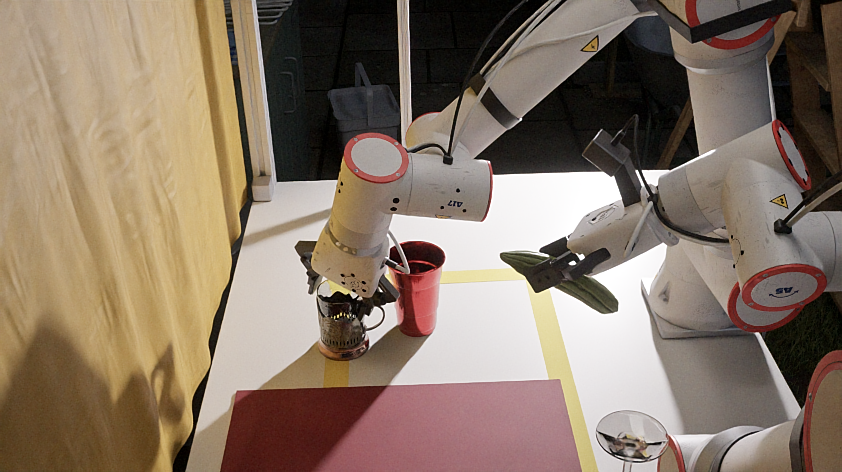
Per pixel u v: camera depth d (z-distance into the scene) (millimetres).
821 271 836
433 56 4588
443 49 4670
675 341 1376
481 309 1455
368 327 1421
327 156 3665
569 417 1241
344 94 3592
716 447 836
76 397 820
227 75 1614
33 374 729
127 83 1032
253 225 1688
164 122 1159
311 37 4864
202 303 1366
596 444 1197
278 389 1297
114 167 973
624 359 1343
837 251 844
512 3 5297
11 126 703
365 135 1109
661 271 1411
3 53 698
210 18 1452
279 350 1376
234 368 1342
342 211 1131
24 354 714
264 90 1710
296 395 1286
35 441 732
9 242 693
